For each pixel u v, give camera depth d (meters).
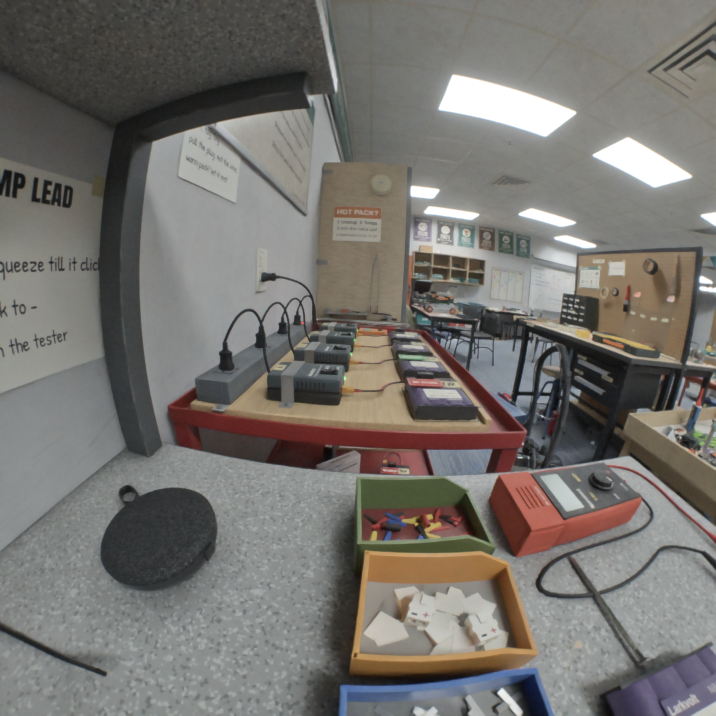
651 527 0.145
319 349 0.541
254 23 0.092
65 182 0.139
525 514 0.172
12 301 0.116
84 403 0.207
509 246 6.288
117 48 0.078
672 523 0.139
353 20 0.917
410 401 0.421
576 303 2.049
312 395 0.390
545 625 0.101
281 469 0.281
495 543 0.182
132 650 0.072
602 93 0.978
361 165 1.351
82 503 0.163
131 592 0.108
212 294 0.485
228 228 0.505
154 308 0.325
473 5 0.686
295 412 0.368
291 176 0.831
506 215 5.037
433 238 6.412
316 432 0.337
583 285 2.070
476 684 0.061
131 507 0.156
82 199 0.166
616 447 1.691
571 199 3.178
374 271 1.510
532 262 6.347
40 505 0.131
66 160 0.132
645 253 1.252
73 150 0.134
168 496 0.173
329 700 0.073
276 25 0.097
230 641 0.099
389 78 1.527
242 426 0.342
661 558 0.111
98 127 0.150
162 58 0.102
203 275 0.444
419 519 0.208
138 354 0.245
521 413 2.051
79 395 0.200
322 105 1.092
